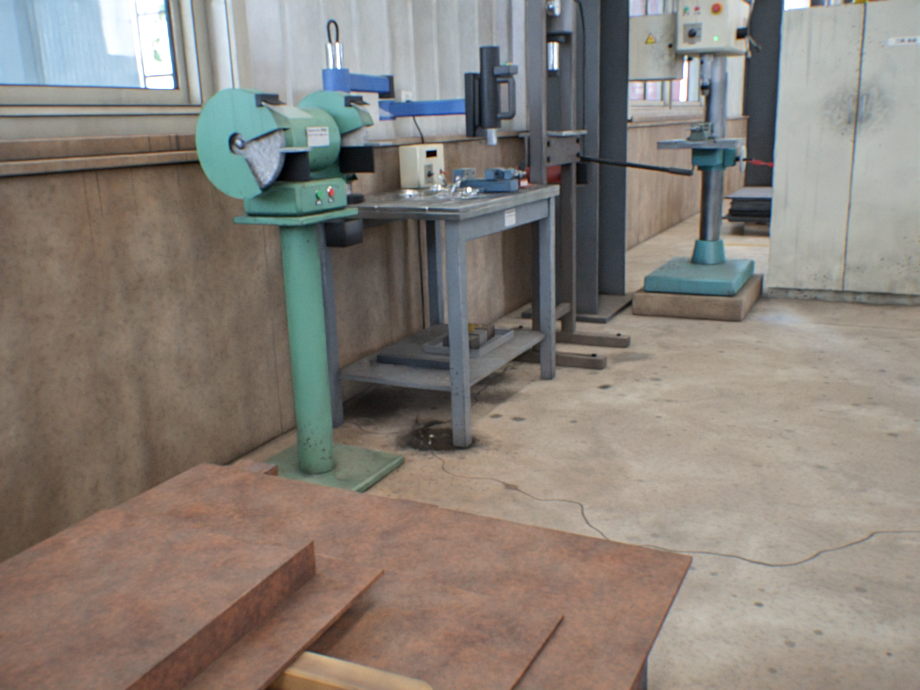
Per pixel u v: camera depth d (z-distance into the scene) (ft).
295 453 9.102
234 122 7.196
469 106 9.727
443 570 4.924
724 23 14.043
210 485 6.222
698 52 14.386
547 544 5.182
